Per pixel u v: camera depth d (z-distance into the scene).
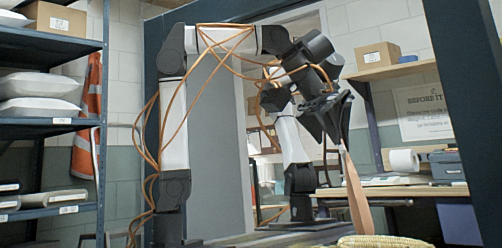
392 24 3.136
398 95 3.018
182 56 1.129
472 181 0.790
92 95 3.042
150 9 3.688
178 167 1.061
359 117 3.158
